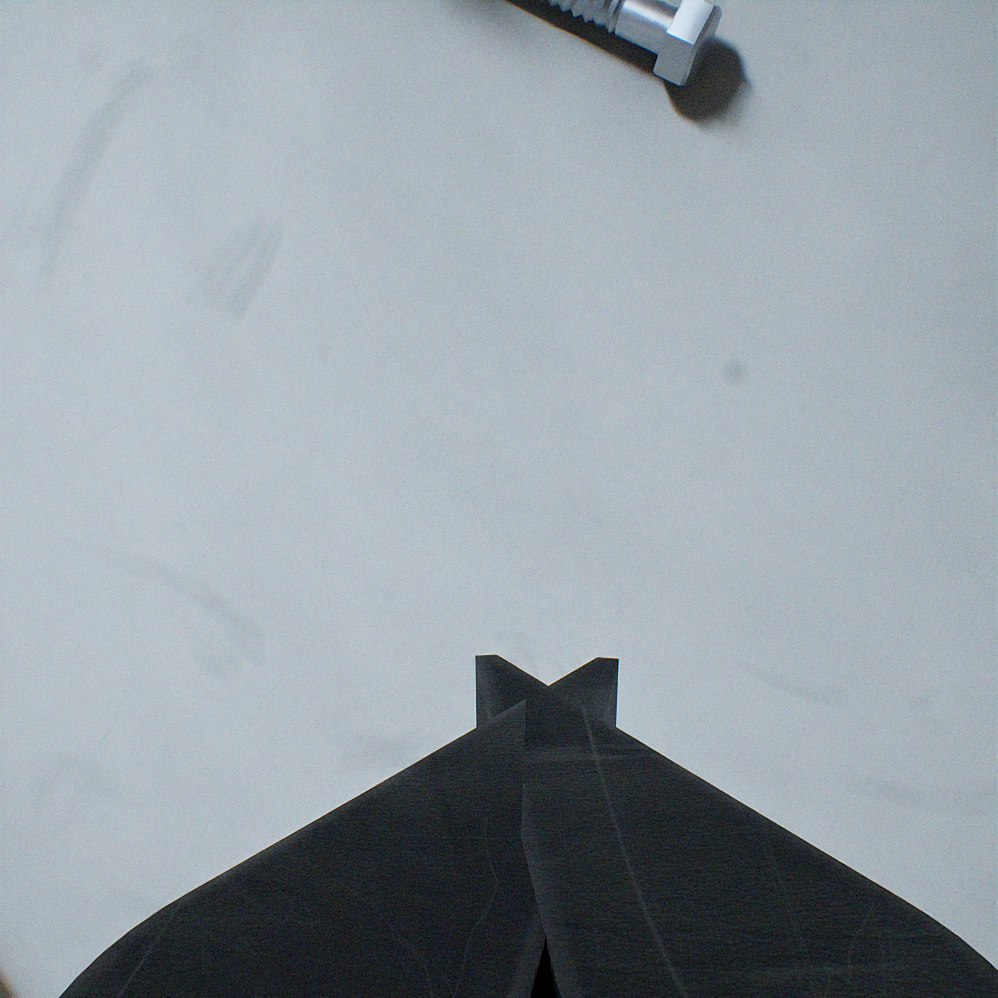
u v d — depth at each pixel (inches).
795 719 11.22
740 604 11.36
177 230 11.73
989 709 11.29
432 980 3.41
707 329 11.76
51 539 11.24
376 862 3.96
